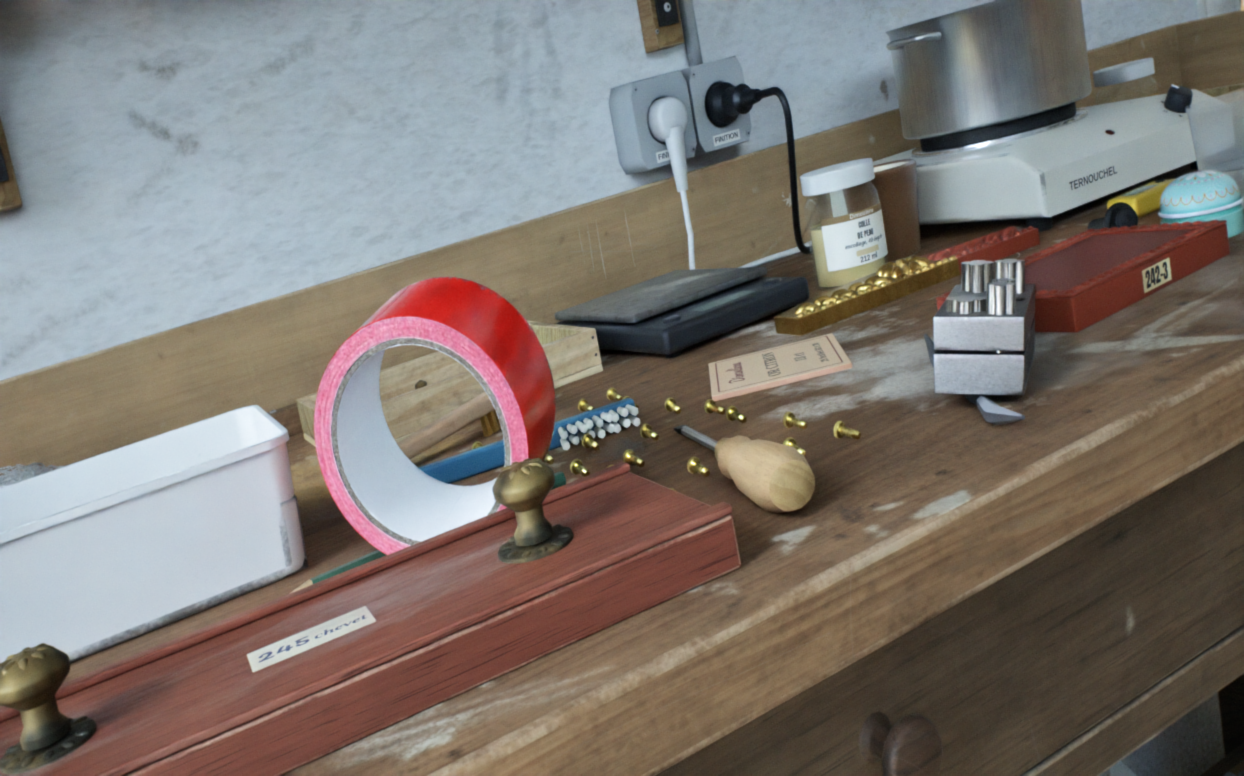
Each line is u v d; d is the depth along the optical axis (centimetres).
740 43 127.3
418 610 46.4
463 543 53.0
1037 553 50.6
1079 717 58.4
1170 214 82.8
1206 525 62.4
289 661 44.7
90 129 97.6
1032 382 61.6
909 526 47.6
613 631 45.3
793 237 127.7
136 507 58.5
